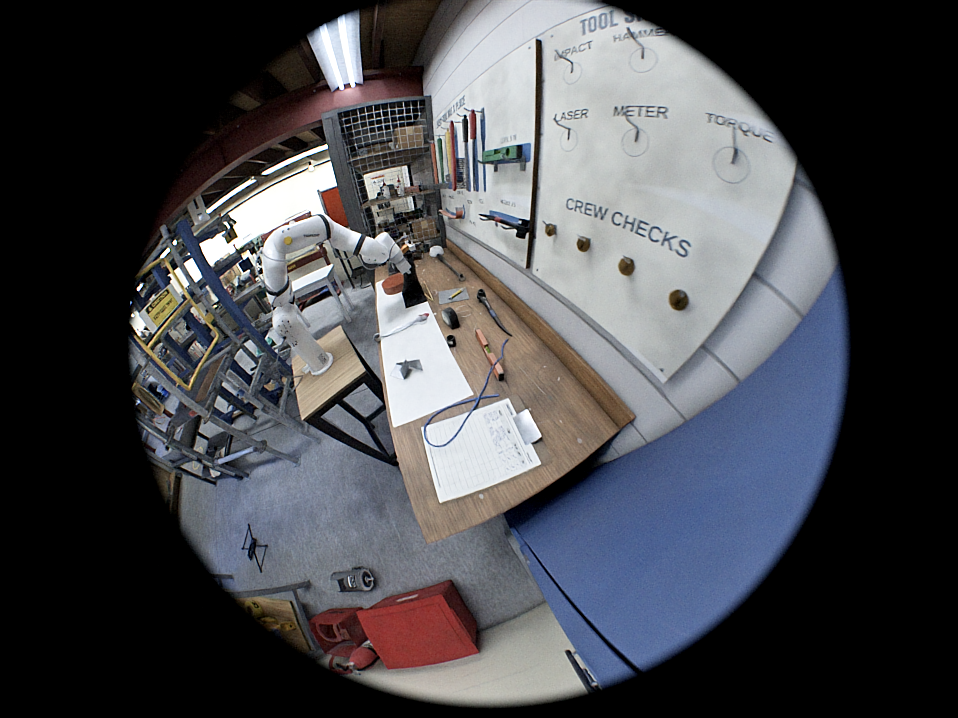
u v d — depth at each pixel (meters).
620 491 0.262
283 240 0.337
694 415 0.282
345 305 2.660
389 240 0.702
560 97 0.225
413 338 0.782
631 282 0.337
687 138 0.112
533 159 0.402
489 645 0.318
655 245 0.259
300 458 1.122
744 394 0.141
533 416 0.550
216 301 1.728
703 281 0.203
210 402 0.478
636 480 0.253
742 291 0.154
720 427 0.151
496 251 0.851
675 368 0.297
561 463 0.452
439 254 1.327
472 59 0.298
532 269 0.668
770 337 0.123
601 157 0.256
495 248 0.808
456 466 0.453
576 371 0.617
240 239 1.581
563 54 0.134
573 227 0.412
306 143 1.354
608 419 0.524
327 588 0.483
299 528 0.733
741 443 0.092
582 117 0.227
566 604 0.078
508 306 0.914
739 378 0.184
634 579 0.066
